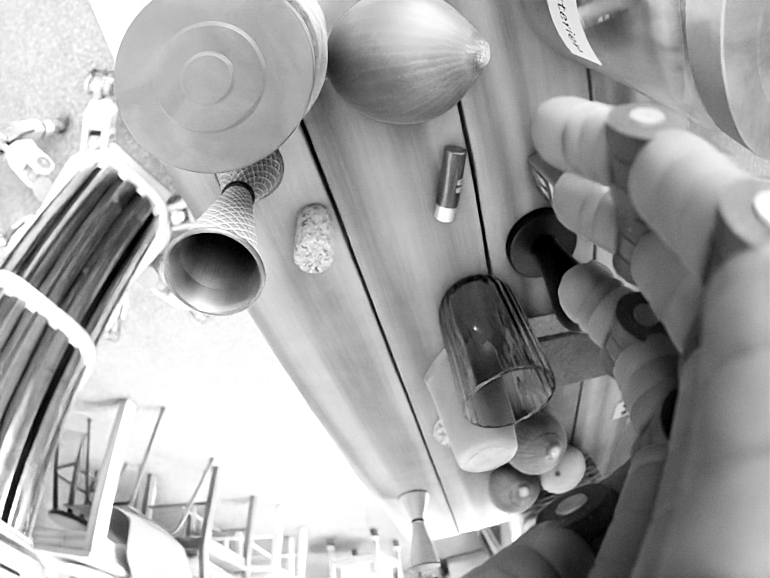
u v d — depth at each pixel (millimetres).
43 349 528
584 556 52
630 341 62
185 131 132
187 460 1956
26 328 497
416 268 325
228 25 111
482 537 2325
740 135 98
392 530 2710
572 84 241
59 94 869
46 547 1073
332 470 2068
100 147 752
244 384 1606
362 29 166
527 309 362
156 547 1321
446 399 360
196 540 1693
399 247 313
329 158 266
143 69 116
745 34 75
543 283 345
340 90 194
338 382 399
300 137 256
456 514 643
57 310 550
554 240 298
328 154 265
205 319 1060
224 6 107
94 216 691
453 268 328
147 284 966
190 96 123
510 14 212
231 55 117
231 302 194
